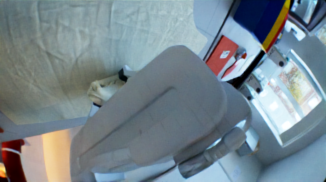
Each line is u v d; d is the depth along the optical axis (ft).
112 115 0.274
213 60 0.899
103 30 0.323
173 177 3.269
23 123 0.293
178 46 0.267
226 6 0.469
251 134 4.550
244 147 4.185
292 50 2.331
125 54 0.459
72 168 0.256
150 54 0.534
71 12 0.205
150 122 0.213
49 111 0.405
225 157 4.349
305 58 1.745
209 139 0.173
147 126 0.212
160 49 0.540
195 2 0.392
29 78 0.228
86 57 0.362
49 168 1.866
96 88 0.420
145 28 0.406
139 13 0.340
